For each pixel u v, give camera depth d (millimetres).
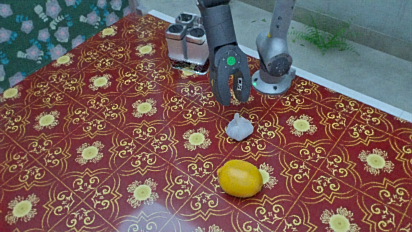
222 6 734
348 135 836
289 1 780
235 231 693
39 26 1025
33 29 1015
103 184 786
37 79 1051
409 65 2298
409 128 838
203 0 730
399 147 803
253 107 917
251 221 705
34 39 1030
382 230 676
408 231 672
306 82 968
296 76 987
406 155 788
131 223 719
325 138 834
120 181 789
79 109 953
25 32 1000
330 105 905
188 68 1041
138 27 1206
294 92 945
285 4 786
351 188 741
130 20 1239
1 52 971
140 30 1193
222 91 770
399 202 713
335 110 892
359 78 2245
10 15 948
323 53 2251
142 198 756
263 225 698
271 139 842
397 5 2162
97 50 1131
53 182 798
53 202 763
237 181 698
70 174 810
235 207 728
